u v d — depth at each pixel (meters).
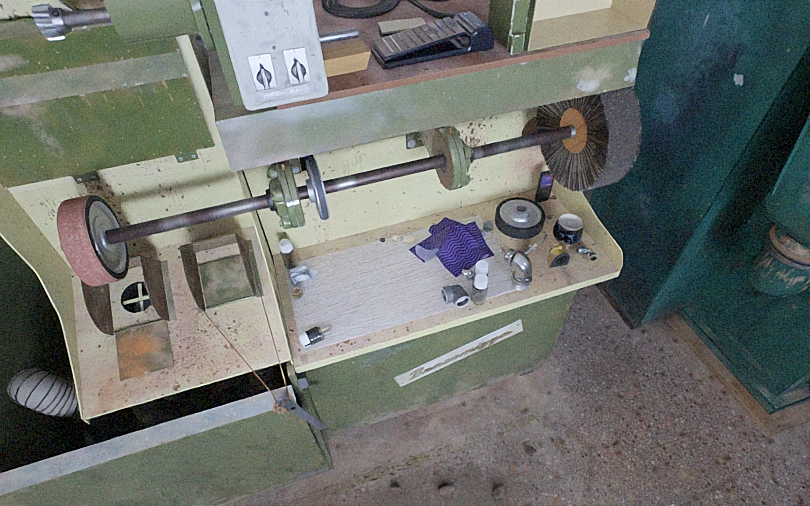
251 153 0.819
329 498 1.633
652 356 1.963
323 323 1.226
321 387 1.445
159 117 0.959
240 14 0.693
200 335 1.135
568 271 1.322
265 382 1.322
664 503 1.587
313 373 1.374
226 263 1.199
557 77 0.918
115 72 0.889
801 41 1.149
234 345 1.134
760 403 1.771
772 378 1.736
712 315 1.926
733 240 1.740
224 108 0.802
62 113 0.897
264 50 0.726
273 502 1.630
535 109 1.331
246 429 1.133
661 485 1.625
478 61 0.859
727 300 1.837
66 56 0.855
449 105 0.882
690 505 1.581
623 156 1.052
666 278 1.785
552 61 0.898
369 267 1.353
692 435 1.737
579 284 1.297
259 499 1.638
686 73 1.470
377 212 1.418
